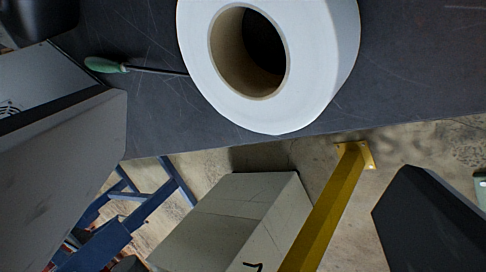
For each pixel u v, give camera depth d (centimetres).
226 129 39.0
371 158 128.1
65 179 5.3
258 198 150.4
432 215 6.0
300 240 98.8
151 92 44.3
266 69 29.5
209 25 23.7
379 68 23.1
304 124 24.0
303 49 20.1
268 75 28.8
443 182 6.9
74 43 49.3
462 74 20.2
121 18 38.1
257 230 130.4
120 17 38.1
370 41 22.3
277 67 28.6
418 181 6.8
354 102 26.1
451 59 20.1
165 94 42.5
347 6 19.9
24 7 34.4
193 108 40.5
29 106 44.5
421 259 6.0
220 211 157.3
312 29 18.9
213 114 38.7
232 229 137.4
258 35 27.7
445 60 20.3
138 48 39.8
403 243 6.7
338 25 18.6
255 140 36.9
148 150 57.1
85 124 5.5
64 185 5.3
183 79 38.1
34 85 47.0
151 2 33.3
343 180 116.2
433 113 22.8
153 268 149.4
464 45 19.3
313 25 18.7
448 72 20.6
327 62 19.7
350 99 26.1
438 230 5.8
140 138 56.1
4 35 64.4
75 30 46.6
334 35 18.4
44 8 35.6
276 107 24.6
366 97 25.1
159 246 155.8
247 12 27.0
